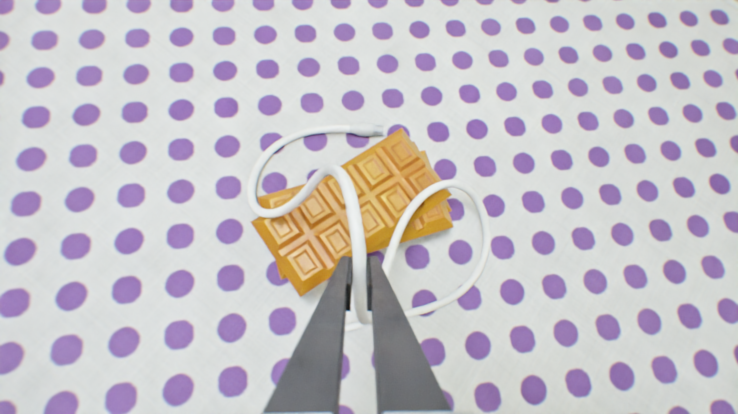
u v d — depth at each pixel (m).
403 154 0.322
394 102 0.377
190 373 0.294
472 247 0.344
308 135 0.355
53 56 0.354
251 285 0.316
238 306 0.311
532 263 0.345
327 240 0.294
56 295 0.300
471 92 0.389
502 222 0.353
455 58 0.398
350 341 0.312
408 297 0.326
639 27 0.434
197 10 0.383
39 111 0.339
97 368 0.289
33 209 0.316
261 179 0.342
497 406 0.309
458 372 0.313
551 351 0.325
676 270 0.357
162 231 0.321
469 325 0.325
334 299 0.142
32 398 0.280
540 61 0.408
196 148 0.344
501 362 0.319
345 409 0.298
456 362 0.315
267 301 0.314
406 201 0.309
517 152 0.375
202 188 0.334
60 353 0.289
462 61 0.398
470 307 0.329
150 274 0.311
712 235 0.371
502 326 0.327
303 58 0.380
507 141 0.377
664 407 0.322
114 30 0.368
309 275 0.285
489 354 0.320
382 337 0.117
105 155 0.334
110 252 0.312
